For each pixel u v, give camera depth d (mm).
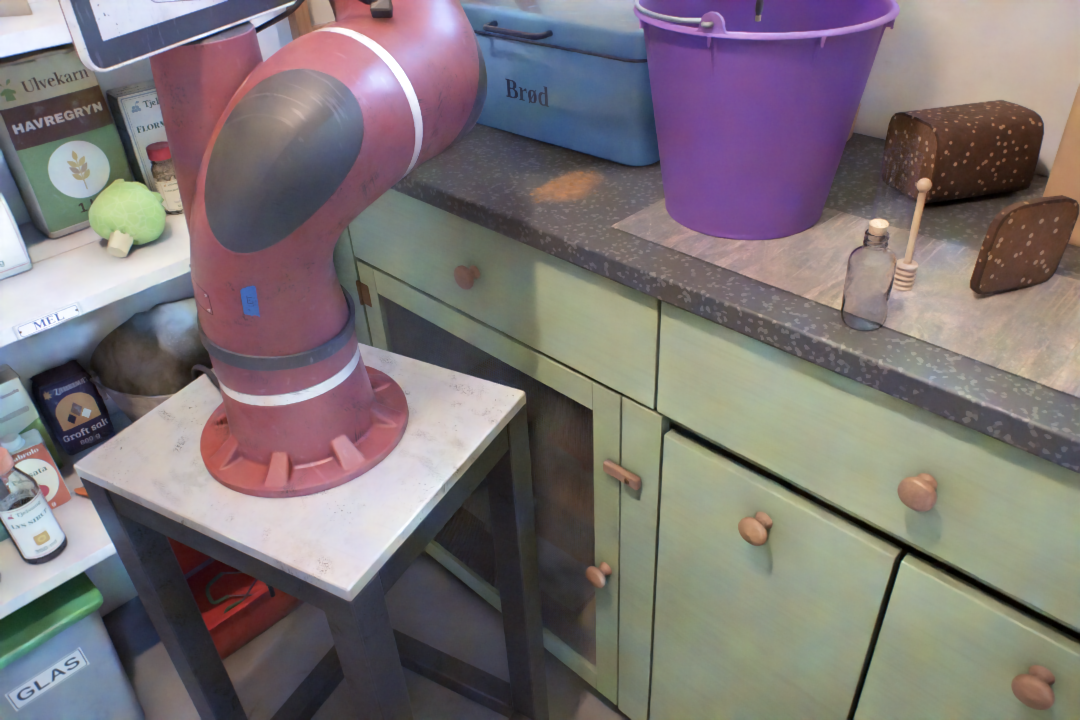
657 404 952
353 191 641
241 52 620
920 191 740
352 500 764
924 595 797
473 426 844
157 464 818
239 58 619
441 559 1624
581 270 941
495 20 1113
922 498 715
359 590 694
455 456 807
